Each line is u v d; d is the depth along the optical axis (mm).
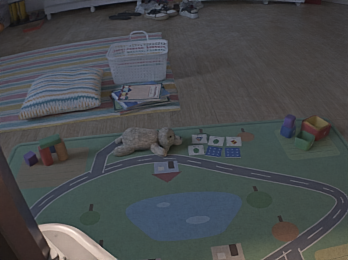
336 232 866
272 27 2399
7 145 1251
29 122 1378
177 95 1514
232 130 1276
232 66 1776
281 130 1235
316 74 1703
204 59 1863
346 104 1443
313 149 1170
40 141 1085
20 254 456
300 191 1003
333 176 1051
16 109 1484
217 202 981
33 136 1295
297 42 2125
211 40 2134
